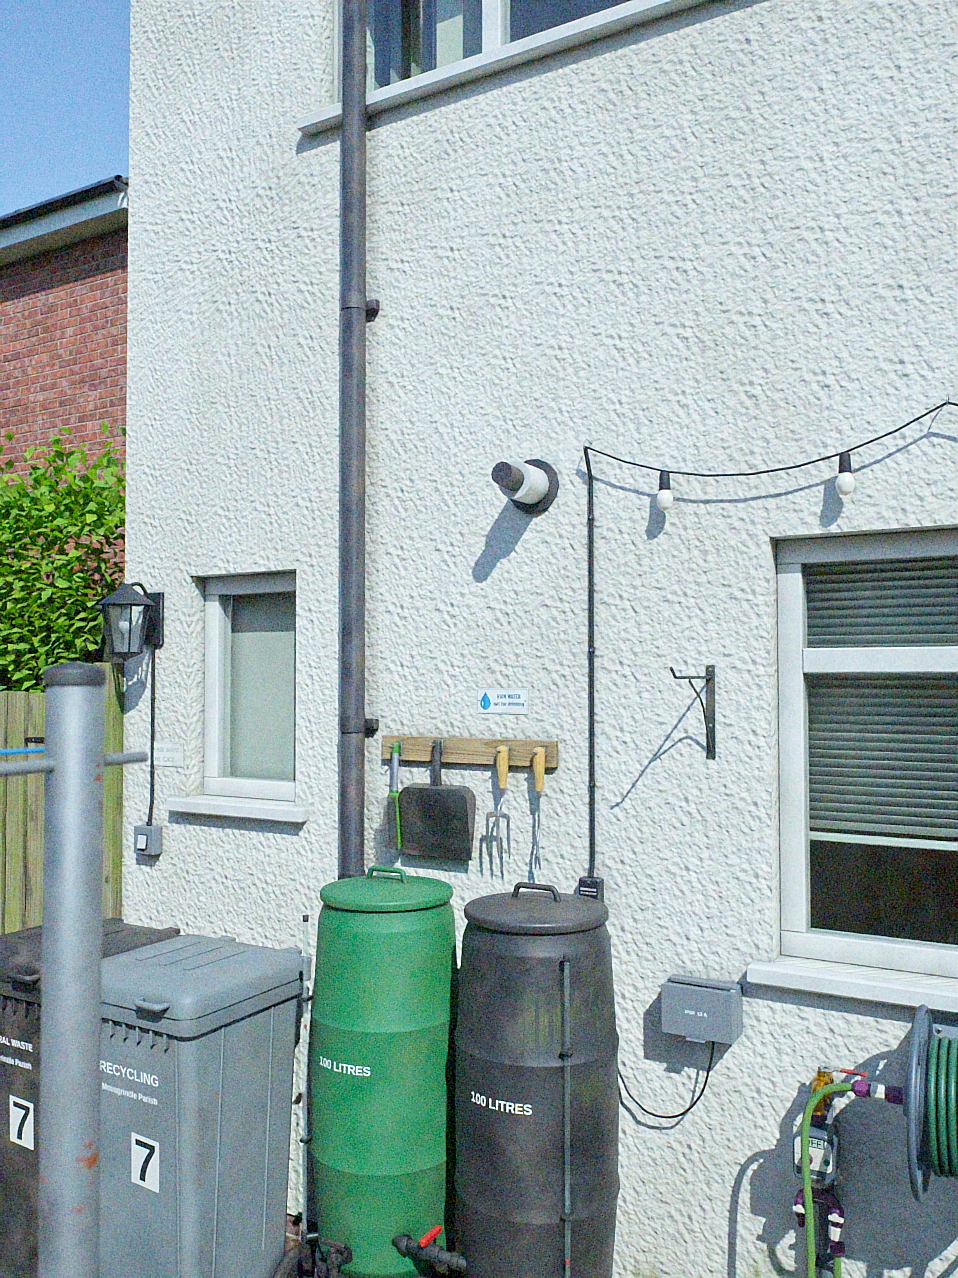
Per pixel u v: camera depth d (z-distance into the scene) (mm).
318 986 2599
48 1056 749
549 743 2712
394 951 2512
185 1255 2557
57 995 749
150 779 3460
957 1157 1910
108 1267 2700
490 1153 2300
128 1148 2645
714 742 2506
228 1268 2664
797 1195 2275
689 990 2431
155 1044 2581
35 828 3693
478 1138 2323
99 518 5925
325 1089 2541
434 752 2860
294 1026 2872
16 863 3741
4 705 3805
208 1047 2580
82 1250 749
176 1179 2553
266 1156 2778
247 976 2696
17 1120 2858
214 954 2839
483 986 2340
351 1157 2493
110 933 3063
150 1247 2615
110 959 2800
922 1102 1949
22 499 6058
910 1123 1890
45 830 760
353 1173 2485
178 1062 2541
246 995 2673
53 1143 745
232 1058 2657
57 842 752
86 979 756
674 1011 2448
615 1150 2379
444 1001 2576
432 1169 2523
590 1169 2296
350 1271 2511
